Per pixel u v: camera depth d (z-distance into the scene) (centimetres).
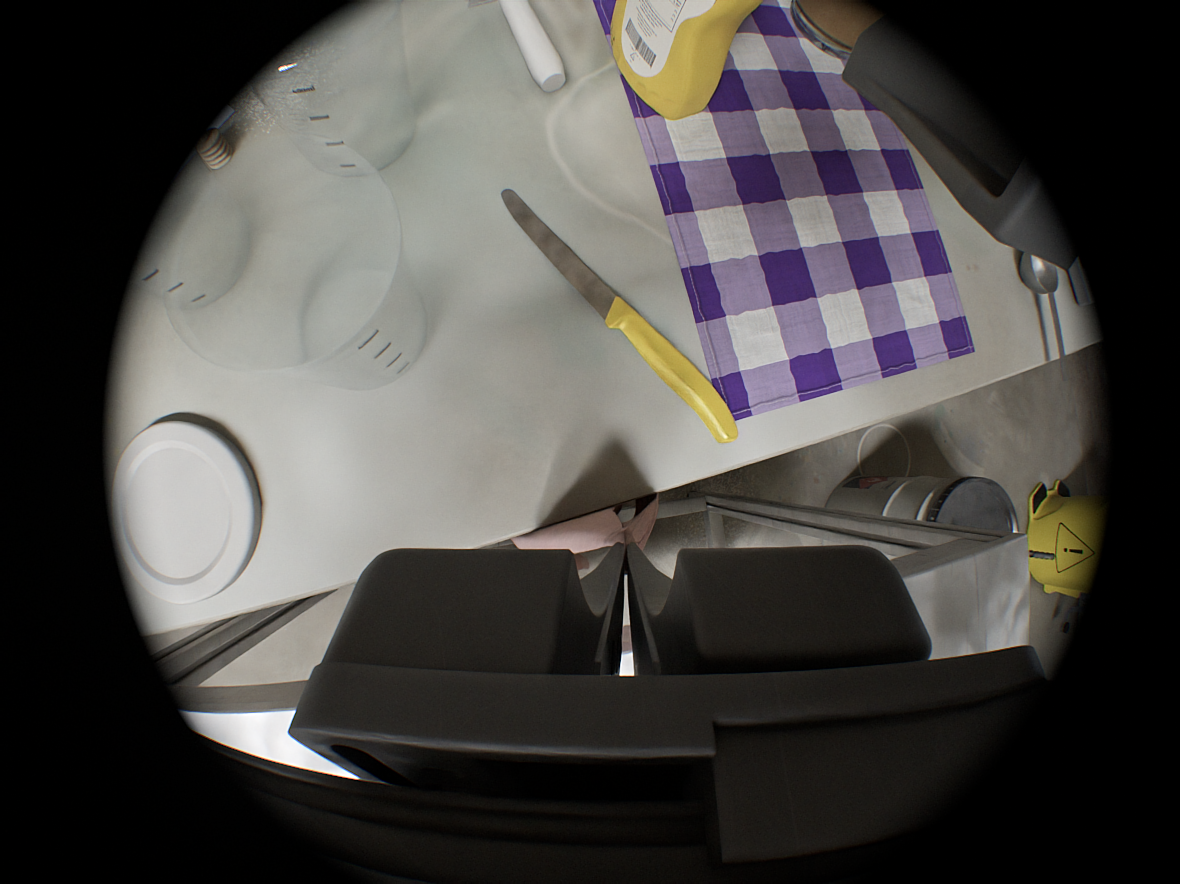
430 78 27.6
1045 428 154.7
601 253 29.2
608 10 30.3
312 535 24.9
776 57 32.8
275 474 24.7
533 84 29.0
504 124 28.5
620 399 28.9
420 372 26.7
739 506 92.7
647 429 29.2
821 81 33.6
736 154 31.4
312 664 102.8
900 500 105.5
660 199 30.1
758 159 31.8
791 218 32.0
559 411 28.1
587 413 28.5
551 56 26.9
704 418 28.8
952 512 94.1
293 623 102.6
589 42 30.0
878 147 34.3
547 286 28.4
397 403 26.3
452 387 27.0
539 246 28.2
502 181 28.2
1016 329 36.6
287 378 25.1
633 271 29.6
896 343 33.2
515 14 26.6
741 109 31.8
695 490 124.4
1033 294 37.6
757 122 32.0
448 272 27.3
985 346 35.5
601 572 10.7
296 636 102.5
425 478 26.4
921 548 48.7
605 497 28.4
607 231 29.4
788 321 31.5
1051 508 144.2
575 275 28.4
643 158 30.2
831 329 32.1
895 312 33.4
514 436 27.5
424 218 27.1
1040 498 149.6
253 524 23.5
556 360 28.3
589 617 5.4
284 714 25.6
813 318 31.9
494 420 27.3
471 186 27.8
